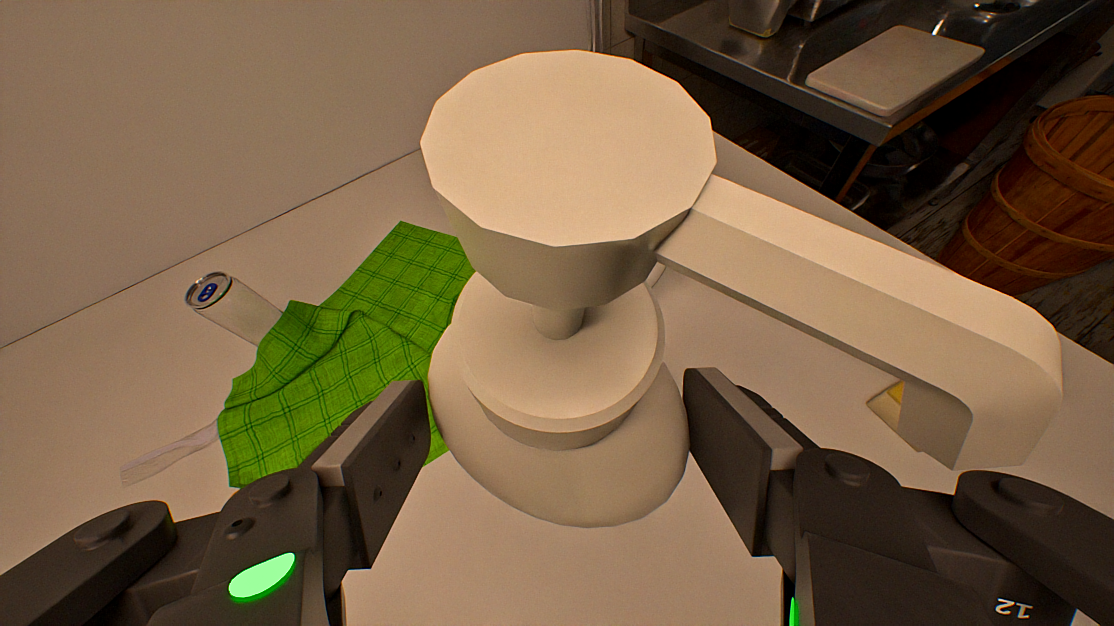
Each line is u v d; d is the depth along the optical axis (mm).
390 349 545
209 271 714
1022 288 1228
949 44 687
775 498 62
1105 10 1001
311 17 597
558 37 823
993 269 1220
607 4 946
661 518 398
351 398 525
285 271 684
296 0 575
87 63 513
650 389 86
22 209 576
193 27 540
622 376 56
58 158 559
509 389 55
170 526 54
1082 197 951
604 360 57
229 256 729
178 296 690
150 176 628
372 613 390
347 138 743
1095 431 384
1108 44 1445
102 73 525
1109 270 1310
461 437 86
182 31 537
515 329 60
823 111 694
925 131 1392
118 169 602
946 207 1545
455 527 421
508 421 55
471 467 85
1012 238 1126
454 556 407
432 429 485
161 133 599
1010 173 1096
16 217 579
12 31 466
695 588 363
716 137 710
